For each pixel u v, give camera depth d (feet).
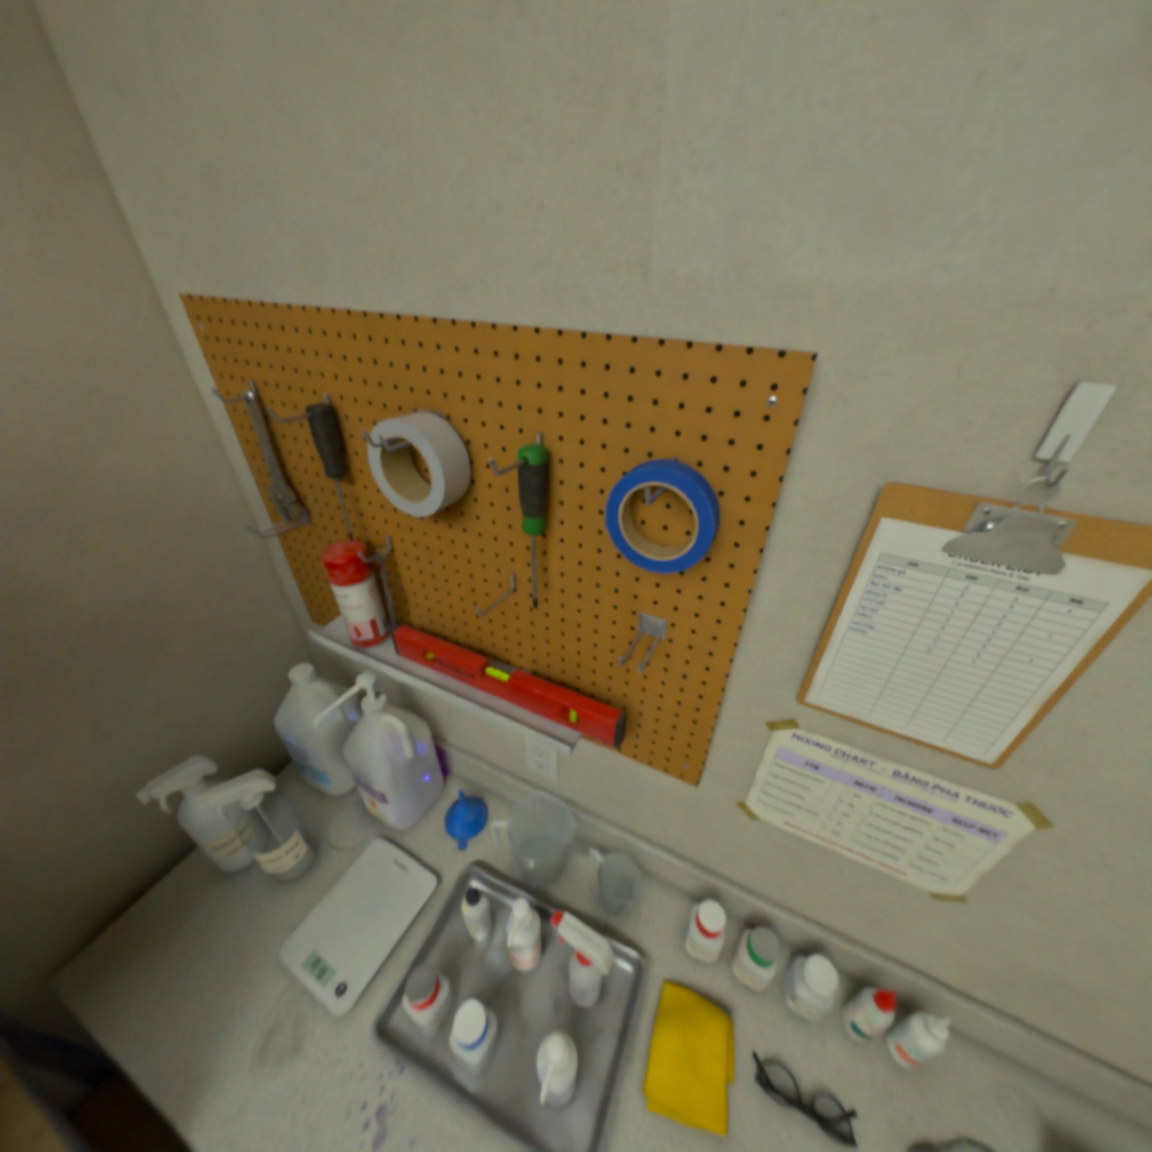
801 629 1.676
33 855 2.406
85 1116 2.871
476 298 1.582
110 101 1.834
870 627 1.506
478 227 1.460
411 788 3.013
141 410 2.348
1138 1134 2.119
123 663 2.550
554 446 1.651
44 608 2.208
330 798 3.318
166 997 2.421
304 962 2.507
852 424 1.288
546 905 2.722
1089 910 1.742
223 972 2.510
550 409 1.584
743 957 2.445
